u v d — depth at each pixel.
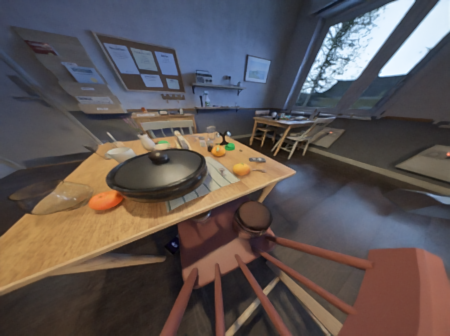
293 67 1.863
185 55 1.356
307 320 0.473
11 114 1.100
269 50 1.724
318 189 1.190
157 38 1.175
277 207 0.977
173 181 0.245
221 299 0.203
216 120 2.174
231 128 2.483
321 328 0.392
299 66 1.789
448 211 0.831
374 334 0.098
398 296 0.111
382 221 0.879
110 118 1.457
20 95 1.049
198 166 0.303
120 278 0.573
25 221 0.239
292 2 1.450
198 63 1.461
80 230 0.225
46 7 0.845
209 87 1.716
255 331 0.448
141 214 0.259
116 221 0.243
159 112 1.551
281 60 1.915
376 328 0.101
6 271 0.170
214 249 0.390
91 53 1.065
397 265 0.135
